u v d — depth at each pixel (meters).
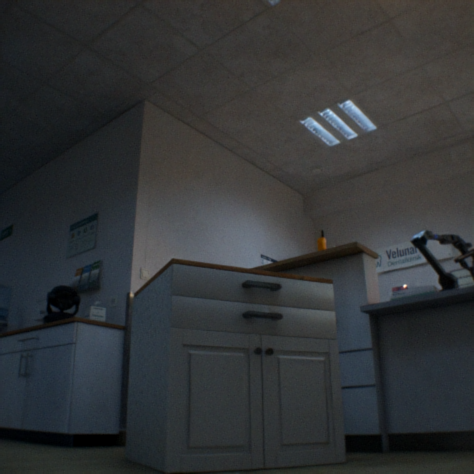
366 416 2.394
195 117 4.232
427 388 2.319
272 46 3.409
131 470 1.662
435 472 1.420
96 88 3.827
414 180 4.845
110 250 3.681
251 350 1.867
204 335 1.806
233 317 1.885
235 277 1.950
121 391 3.137
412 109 4.107
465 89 3.827
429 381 2.322
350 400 2.476
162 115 4.101
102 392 3.030
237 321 1.886
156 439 1.726
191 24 3.203
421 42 3.340
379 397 2.414
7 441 2.994
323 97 3.967
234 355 1.830
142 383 2.003
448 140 4.567
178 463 1.600
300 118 4.247
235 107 4.099
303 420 1.857
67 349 2.984
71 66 3.569
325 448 1.861
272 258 4.877
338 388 1.976
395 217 5.070
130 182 3.761
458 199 4.663
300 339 1.979
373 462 1.843
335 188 5.421
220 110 4.138
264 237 4.858
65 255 4.131
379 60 3.532
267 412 1.805
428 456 1.956
